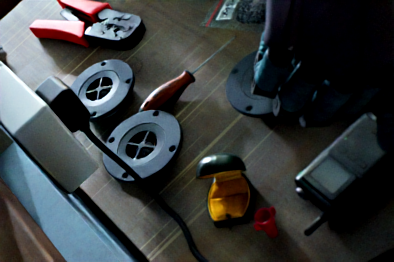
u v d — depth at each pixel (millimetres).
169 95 715
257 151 630
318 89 346
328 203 524
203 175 579
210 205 608
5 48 997
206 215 618
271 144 626
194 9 813
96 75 798
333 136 590
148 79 780
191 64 756
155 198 646
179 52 779
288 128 625
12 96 516
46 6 1009
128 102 775
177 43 791
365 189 517
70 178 531
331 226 537
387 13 307
